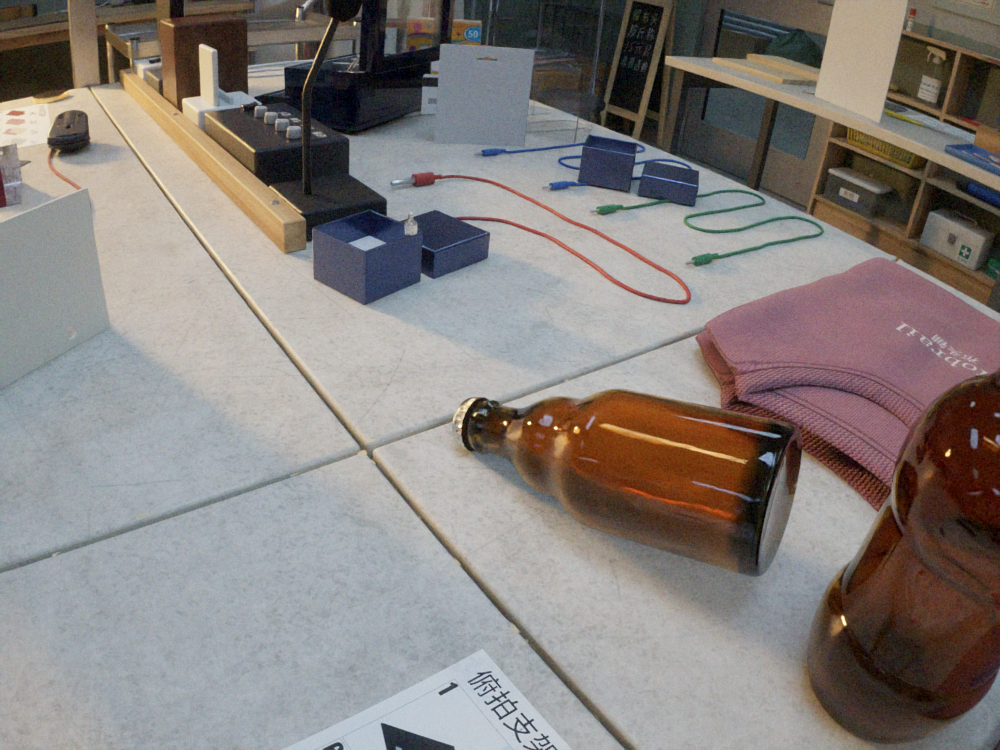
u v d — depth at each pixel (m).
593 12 3.904
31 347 0.438
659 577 0.351
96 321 0.486
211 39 0.918
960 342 0.549
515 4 4.012
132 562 0.324
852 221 3.010
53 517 0.340
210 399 0.440
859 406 0.452
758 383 0.465
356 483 0.391
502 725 0.275
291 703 0.274
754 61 2.188
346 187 0.694
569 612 0.329
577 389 0.487
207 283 0.568
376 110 0.974
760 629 0.325
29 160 0.818
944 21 2.498
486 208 0.759
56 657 0.271
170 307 0.531
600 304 0.595
